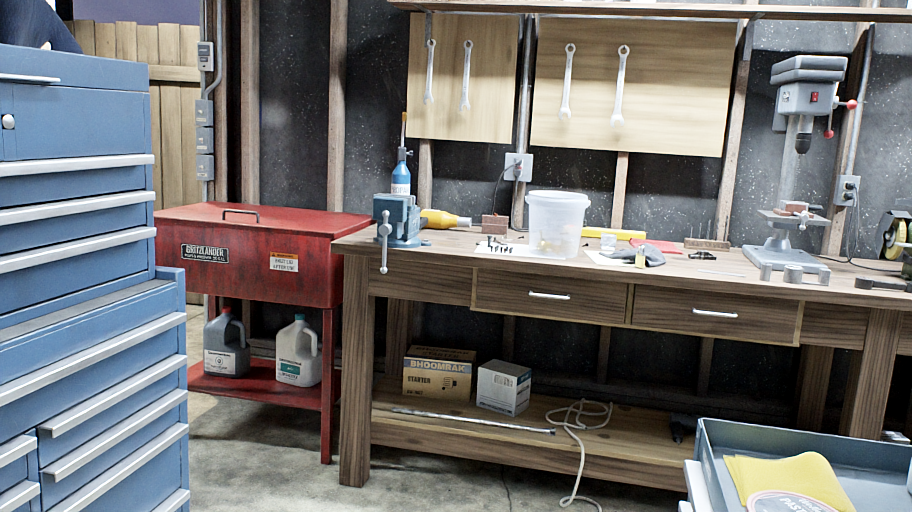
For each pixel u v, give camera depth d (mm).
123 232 1275
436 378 2720
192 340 3950
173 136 4446
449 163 2970
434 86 2817
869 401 2081
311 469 2614
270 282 2558
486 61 2756
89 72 1169
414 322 3037
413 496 2469
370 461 2699
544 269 2183
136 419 1282
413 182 3017
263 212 2845
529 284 2221
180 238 2605
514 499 2488
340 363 3153
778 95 2457
